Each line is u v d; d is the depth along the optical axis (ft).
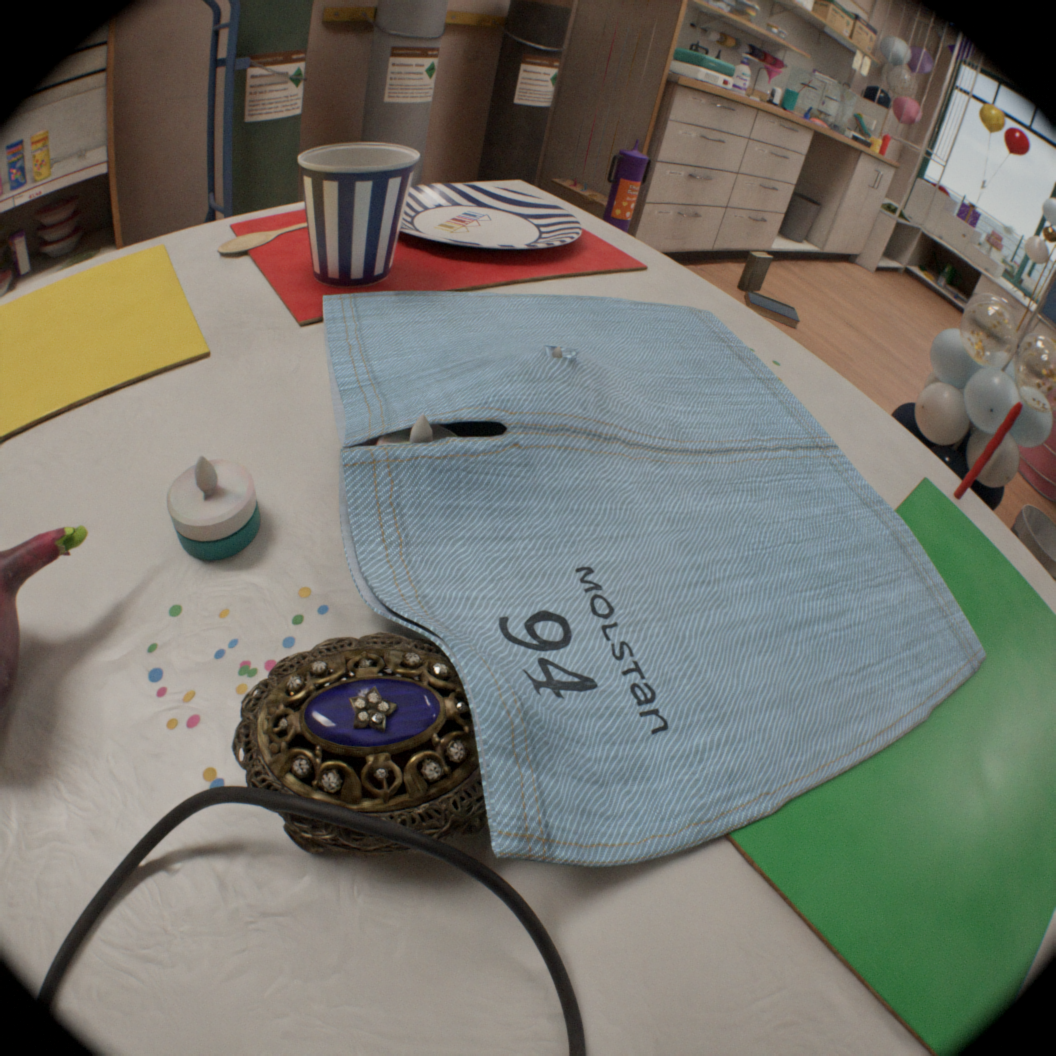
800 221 9.871
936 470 1.191
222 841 0.488
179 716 0.563
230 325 1.063
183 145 4.567
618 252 1.582
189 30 3.512
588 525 0.836
